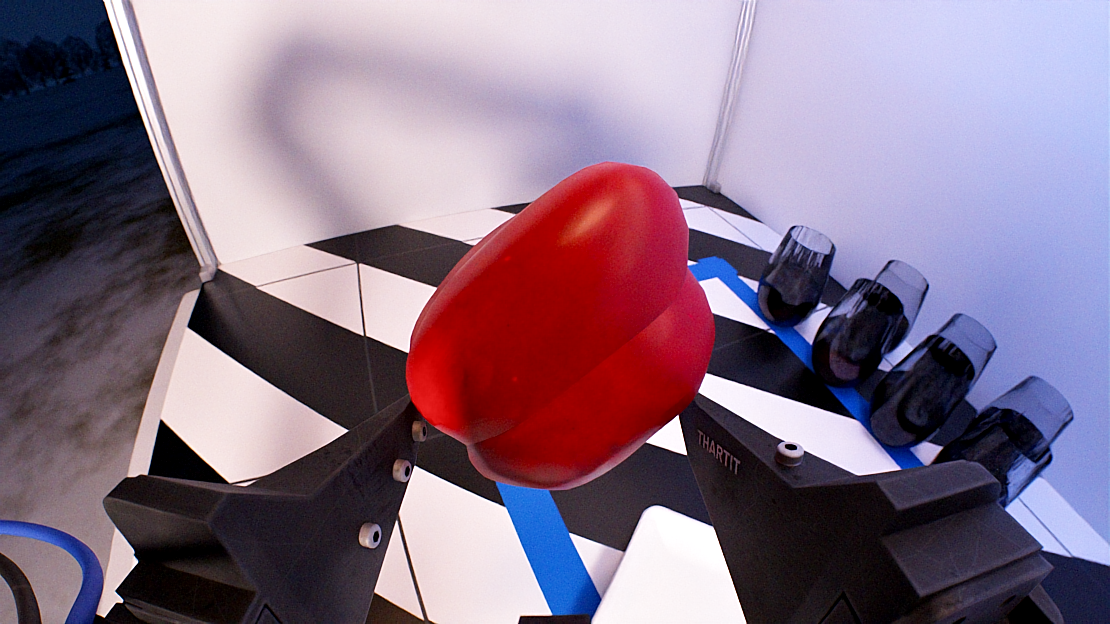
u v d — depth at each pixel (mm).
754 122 682
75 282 1741
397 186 598
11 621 576
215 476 301
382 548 93
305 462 79
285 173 508
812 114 564
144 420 331
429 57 493
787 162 643
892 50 404
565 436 91
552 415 92
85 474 957
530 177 681
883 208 497
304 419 362
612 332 91
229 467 311
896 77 414
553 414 92
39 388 1165
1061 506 287
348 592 76
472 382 90
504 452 95
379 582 262
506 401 90
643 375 93
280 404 371
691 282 103
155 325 1544
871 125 476
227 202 490
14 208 2616
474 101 560
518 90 574
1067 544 253
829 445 372
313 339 442
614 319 90
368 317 476
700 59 641
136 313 1591
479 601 261
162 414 338
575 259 87
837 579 53
